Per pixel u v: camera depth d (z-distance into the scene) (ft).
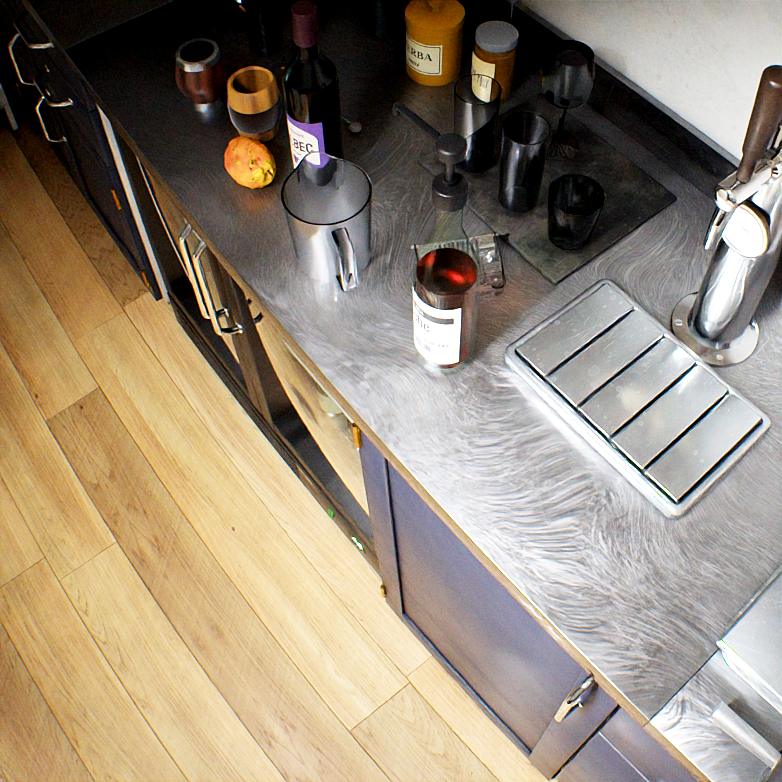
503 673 4.399
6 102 7.907
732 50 3.885
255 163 3.976
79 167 6.867
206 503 6.132
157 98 4.433
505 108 4.661
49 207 7.673
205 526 6.019
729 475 3.448
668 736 2.776
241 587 5.778
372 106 4.559
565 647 3.034
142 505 6.040
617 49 4.441
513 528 3.210
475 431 3.449
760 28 3.703
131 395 6.593
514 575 3.094
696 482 3.367
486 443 3.421
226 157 4.034
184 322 6.688
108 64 4.569
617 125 4.654
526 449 3.425
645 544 3.226
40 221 7.557
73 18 4.804
